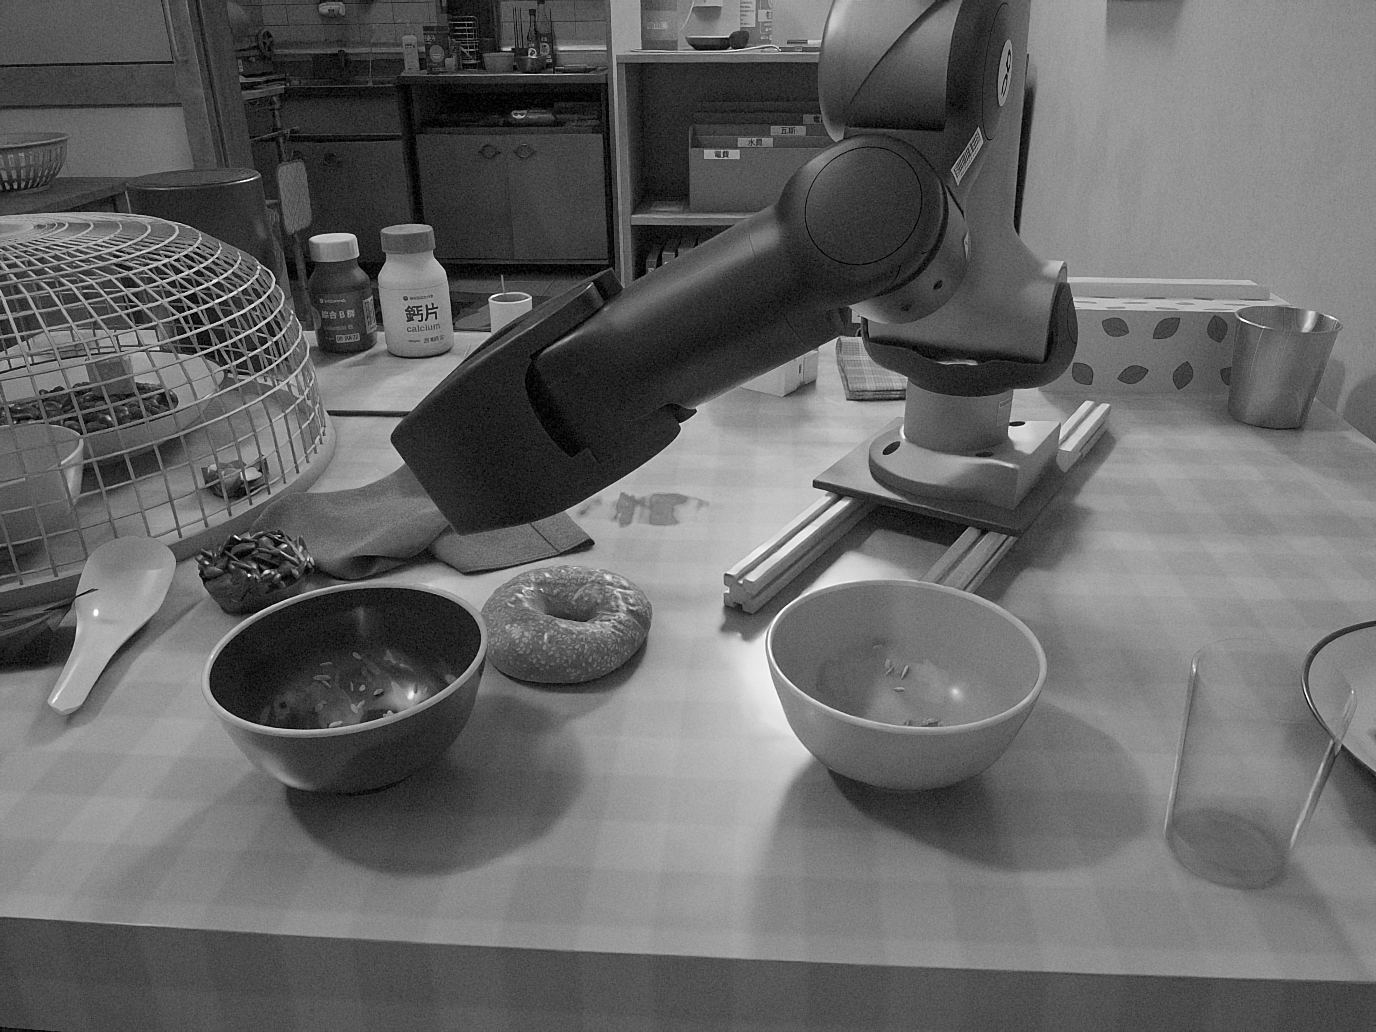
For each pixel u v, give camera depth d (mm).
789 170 2115
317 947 382
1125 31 1465
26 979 398
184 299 646
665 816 435
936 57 423
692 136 2129
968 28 418
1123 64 1472
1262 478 735
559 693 513
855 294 434
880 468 670
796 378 897
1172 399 879
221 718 405
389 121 4121
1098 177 1581
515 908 391
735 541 654
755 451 783
